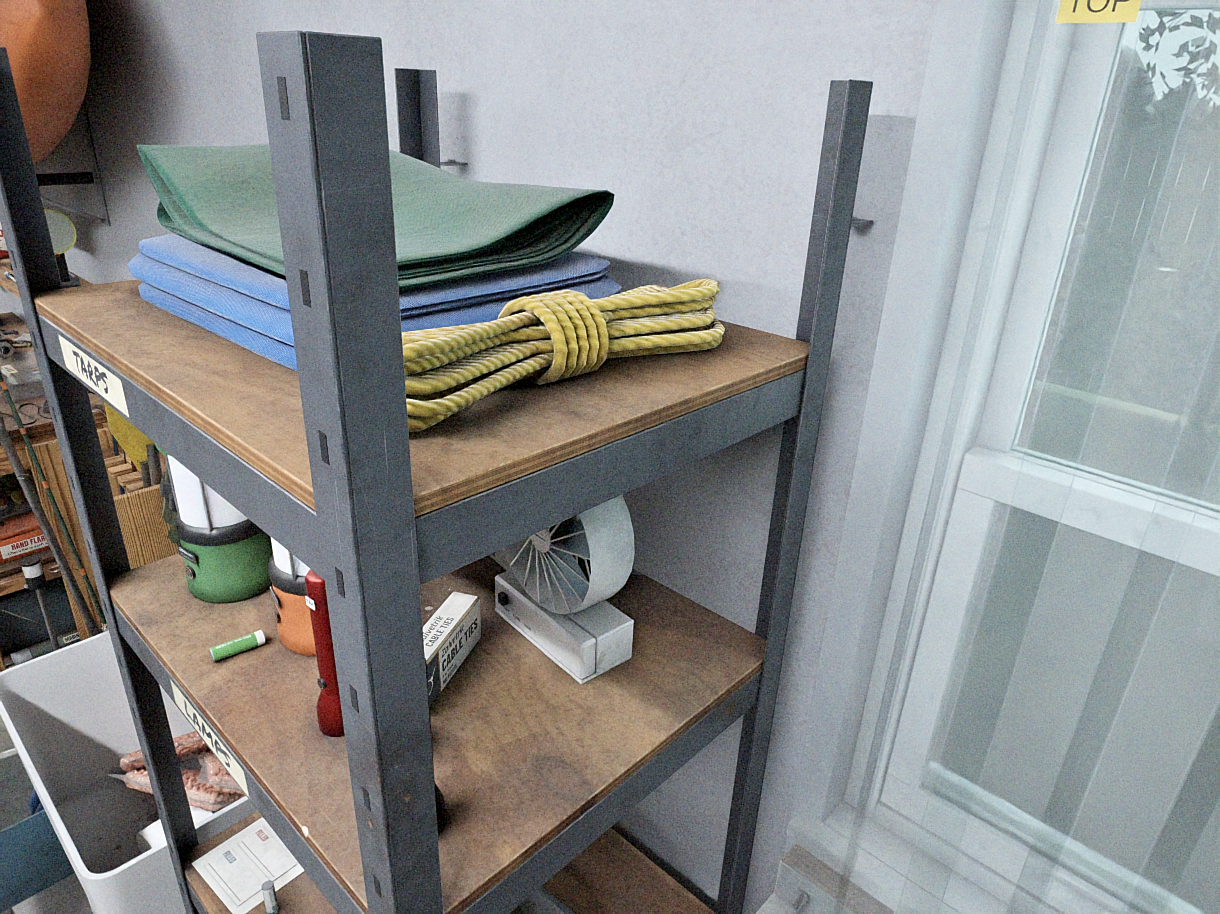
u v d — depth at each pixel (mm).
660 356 648
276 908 992
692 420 577
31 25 1315
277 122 326
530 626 807
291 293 359
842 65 671
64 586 2566
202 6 1419
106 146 1960
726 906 1008
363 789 472
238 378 560
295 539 447
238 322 599
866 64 657
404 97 969
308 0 1186
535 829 609
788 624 880
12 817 1719
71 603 2402
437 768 659
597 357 574
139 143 1804
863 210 693
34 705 1422
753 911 1058
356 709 444
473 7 952
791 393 673
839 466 780
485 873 573
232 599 850
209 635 803
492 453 463
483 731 699
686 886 1146
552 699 740
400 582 418
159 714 985
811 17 677
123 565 897
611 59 834
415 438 478
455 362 500
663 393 568
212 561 830
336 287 340
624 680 768
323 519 404
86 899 1908
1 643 2490
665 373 609
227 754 694
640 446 540
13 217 727
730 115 756
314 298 345
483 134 1002
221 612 838
